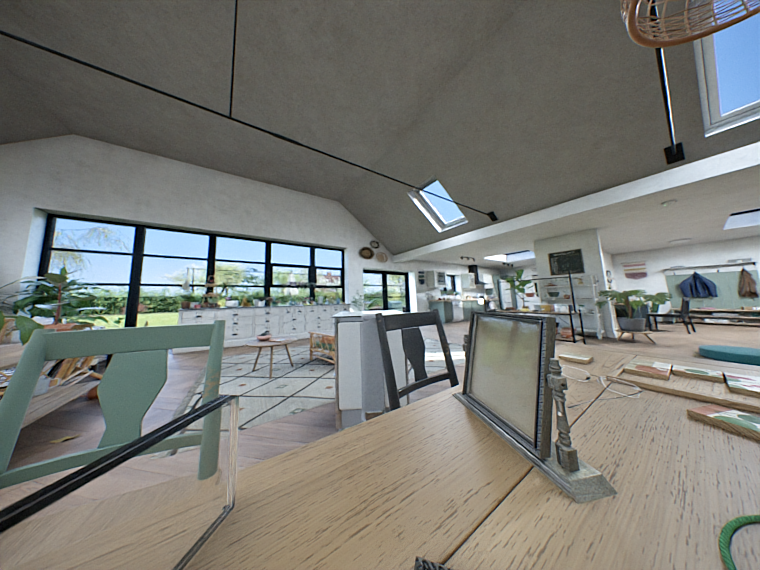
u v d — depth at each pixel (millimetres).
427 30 1905
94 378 2101
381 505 184
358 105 2627
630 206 2869
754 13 388
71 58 1109
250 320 3650
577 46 1779
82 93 2406
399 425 300
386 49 2044
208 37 1922
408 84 2382
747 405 319
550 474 208
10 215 2615
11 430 411
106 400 488
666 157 2018
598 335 3465
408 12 1783
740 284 4589
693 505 179
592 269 3794
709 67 1665
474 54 2102
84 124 2818
